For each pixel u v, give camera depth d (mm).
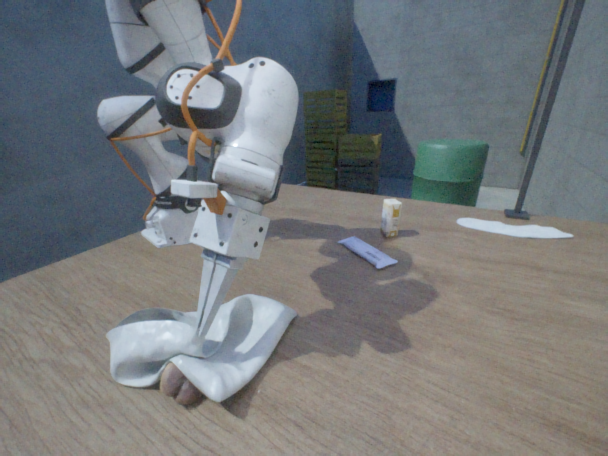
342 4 4787
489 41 3532
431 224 814
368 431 296
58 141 1939
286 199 1108
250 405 328
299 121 4360
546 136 2874
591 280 530
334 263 627
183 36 419
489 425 297
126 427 310
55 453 288
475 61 3681
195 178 296
